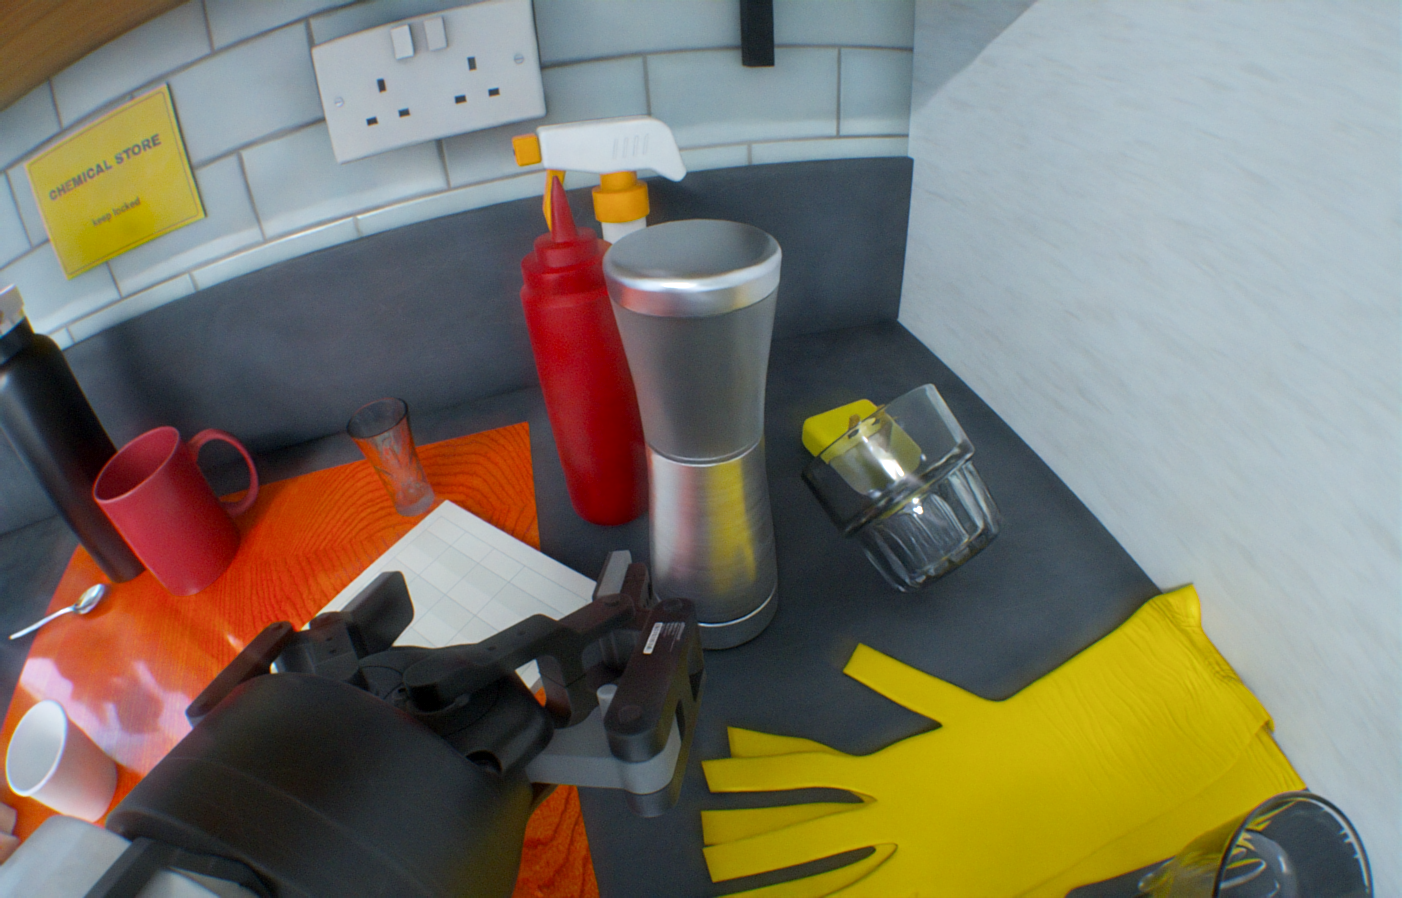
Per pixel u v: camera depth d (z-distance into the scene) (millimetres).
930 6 379
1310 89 149
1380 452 163
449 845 84
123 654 294
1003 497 386
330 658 140
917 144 463
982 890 201
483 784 101
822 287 531
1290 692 218
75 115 245
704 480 244
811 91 428
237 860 56
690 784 257
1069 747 245
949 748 255
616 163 326
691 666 164
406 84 317
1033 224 363
